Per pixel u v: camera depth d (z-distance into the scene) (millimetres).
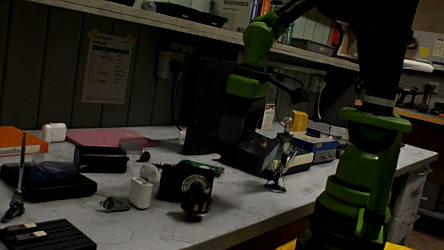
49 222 555
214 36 1187
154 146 1114
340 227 727
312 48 1697
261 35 723
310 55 1646
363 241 577
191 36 1425
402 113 3132
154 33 1298
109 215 639
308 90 2172
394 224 1683
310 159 1140
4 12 935
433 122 2997
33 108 1049
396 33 364
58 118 1111
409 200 1774
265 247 844
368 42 715
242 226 690
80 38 1106
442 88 3467
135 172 869
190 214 701
